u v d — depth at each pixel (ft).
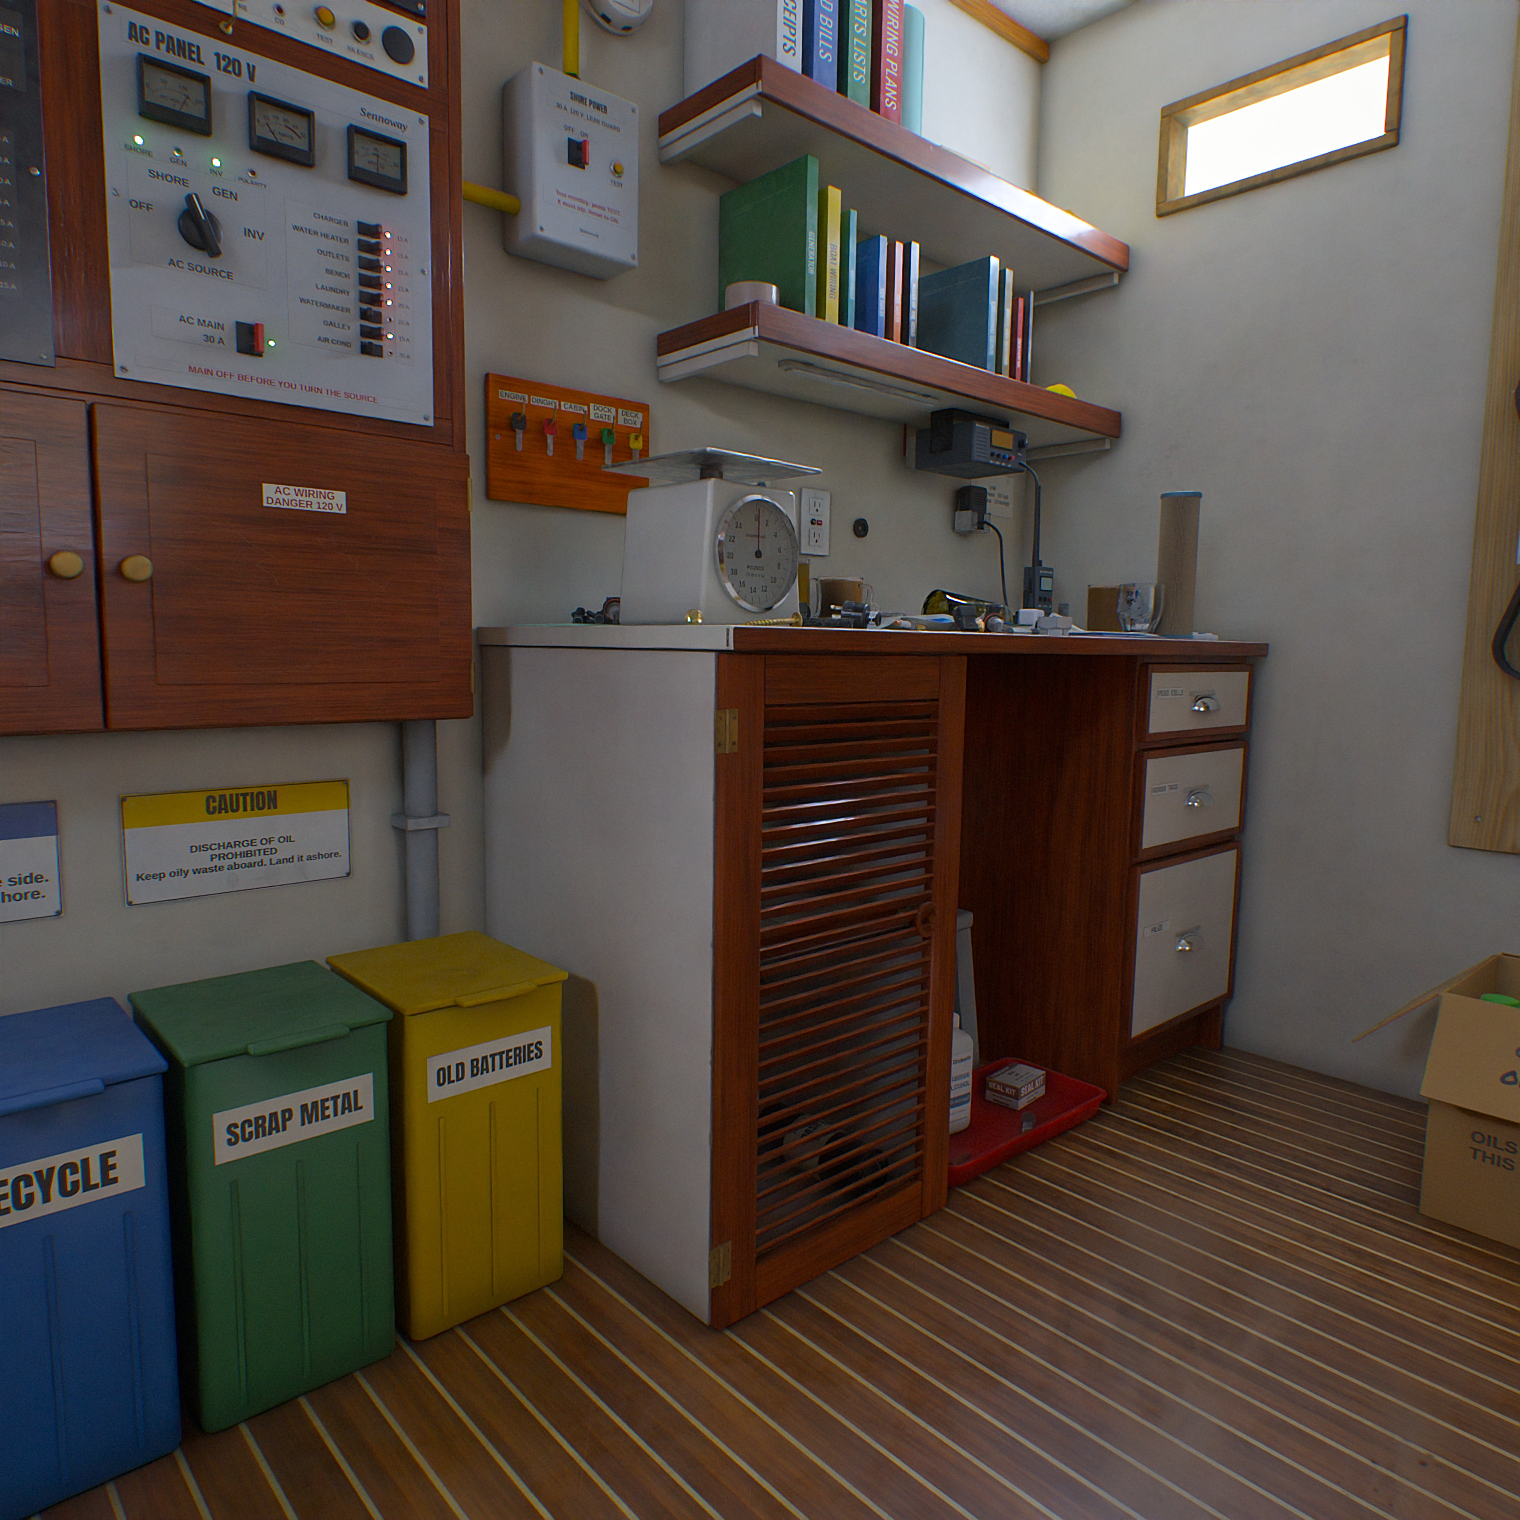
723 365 5.012
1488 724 5.483
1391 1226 4.588
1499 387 5.353
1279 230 6.139
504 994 3.728
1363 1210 4.718
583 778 4.240
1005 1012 6.255
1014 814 6.119
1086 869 5.791
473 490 4.725
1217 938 6.354
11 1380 2.893
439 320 4.195
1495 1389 3.570
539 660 4.438
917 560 6.815
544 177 4.513
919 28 5.568
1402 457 5.743
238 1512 2.991
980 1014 6.393
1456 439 5.549
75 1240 2.968
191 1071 3.142
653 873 3.921
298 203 3.789
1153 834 5.689
